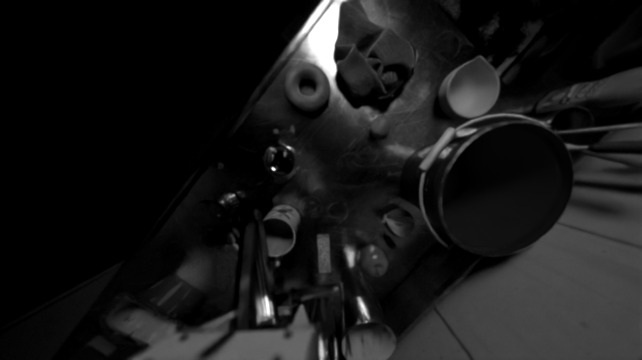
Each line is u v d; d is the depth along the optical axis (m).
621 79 0.312
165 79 1.162
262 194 0.431
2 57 0.909
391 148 0.429
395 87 0.382
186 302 0.418
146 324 0.393
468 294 0.362
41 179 1.227
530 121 0.250
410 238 0.475
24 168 1.209
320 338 0.367
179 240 0.440
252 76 0.978
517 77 0.488
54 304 0.603
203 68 1.162
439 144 0.275
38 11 0.917
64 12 1.069
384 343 0.340
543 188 0.300
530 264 0.318
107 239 1.327
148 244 0.437
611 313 0.226
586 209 0.307
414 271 0.482
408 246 0.479
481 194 0.400
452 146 0.286
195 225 0.435
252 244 0.208
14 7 0.859
